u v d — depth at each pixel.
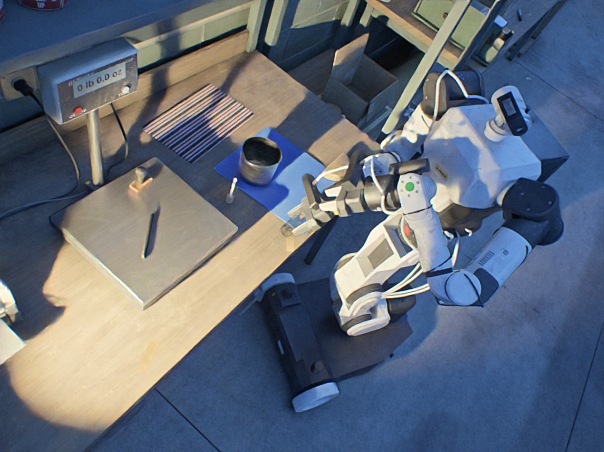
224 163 1.545
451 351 2.437
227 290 1.295
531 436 2.299
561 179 3.639
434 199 1.329
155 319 1.189
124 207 1.254
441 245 1.105
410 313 2.494
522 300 2.793
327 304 2.173
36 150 1.362
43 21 0.869
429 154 1.300
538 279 2.935
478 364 2.443
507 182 1.155
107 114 1.513
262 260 1.384
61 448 0.977
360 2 2.672
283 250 1.426
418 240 1.126
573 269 3.088
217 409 1.931
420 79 1.708
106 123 1.496
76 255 1.221
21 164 1.322
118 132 1.490
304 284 2.196
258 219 1.464
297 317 2.064
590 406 2.507
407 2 2.624
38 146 1.367
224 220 1.328
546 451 2.278
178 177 1.364
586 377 2.611
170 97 1.647
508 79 4.294
